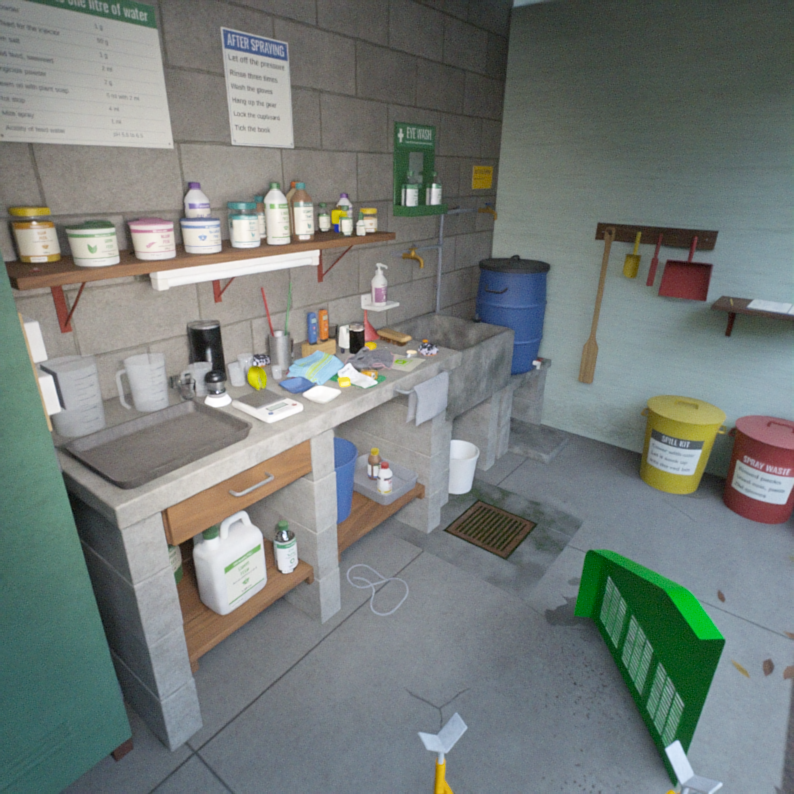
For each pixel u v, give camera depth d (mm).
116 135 1492
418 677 1747
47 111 1353
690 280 2716
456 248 3034
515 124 3045
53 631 1222
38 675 1220
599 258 2986
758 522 2561
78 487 1239
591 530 2481
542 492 2769
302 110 1970
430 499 2370
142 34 1480
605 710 1651
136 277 1640
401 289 2721
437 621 1965
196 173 1709
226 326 1943
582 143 2860
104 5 1392
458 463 2642
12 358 1021
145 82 1517
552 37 2794
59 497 1157
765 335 2617
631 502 2699
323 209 2171
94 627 1302
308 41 1916
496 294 2883
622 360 3079
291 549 1781
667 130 2608
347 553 2304
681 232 2684
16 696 1192
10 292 992
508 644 1875
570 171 2940
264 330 2087
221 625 1605
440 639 1890
